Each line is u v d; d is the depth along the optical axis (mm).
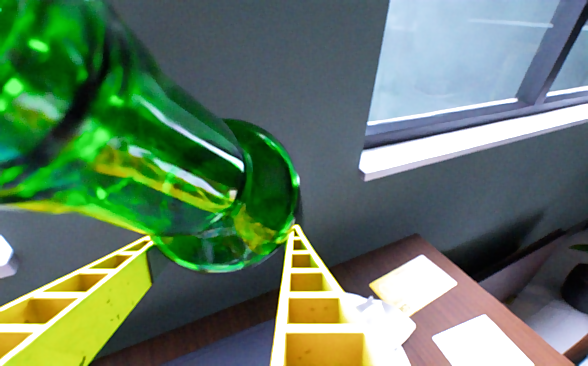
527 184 937
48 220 315
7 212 293
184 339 402
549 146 854
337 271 515
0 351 62
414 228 731
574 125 857
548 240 1112
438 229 802
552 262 1540
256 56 325
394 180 578
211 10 282
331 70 379
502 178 819
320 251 591
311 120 407
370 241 663
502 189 862
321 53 360
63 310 66
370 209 594
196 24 282
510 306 1298
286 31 326
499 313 455
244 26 303
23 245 317
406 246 576
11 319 68
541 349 408
